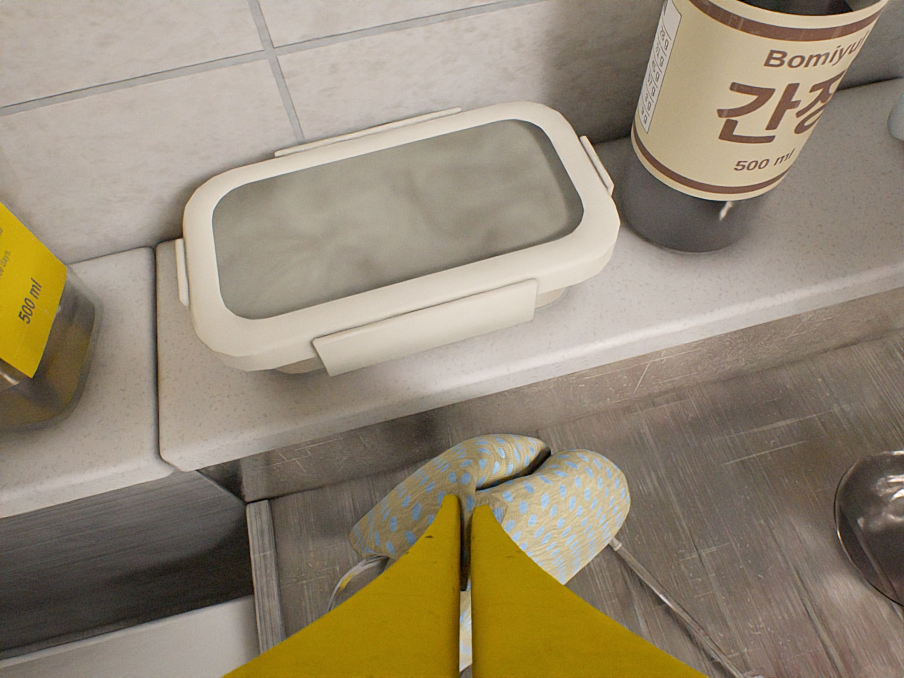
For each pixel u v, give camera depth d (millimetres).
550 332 251
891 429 332
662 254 267
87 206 259
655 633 290
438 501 141
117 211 266
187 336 259
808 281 257
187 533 343
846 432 333
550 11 236
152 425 241
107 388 248
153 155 246
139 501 285
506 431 331
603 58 262
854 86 317
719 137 206
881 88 311
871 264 260
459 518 122
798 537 308
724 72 187
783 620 290
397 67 241
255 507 322
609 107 287
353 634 81
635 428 340
